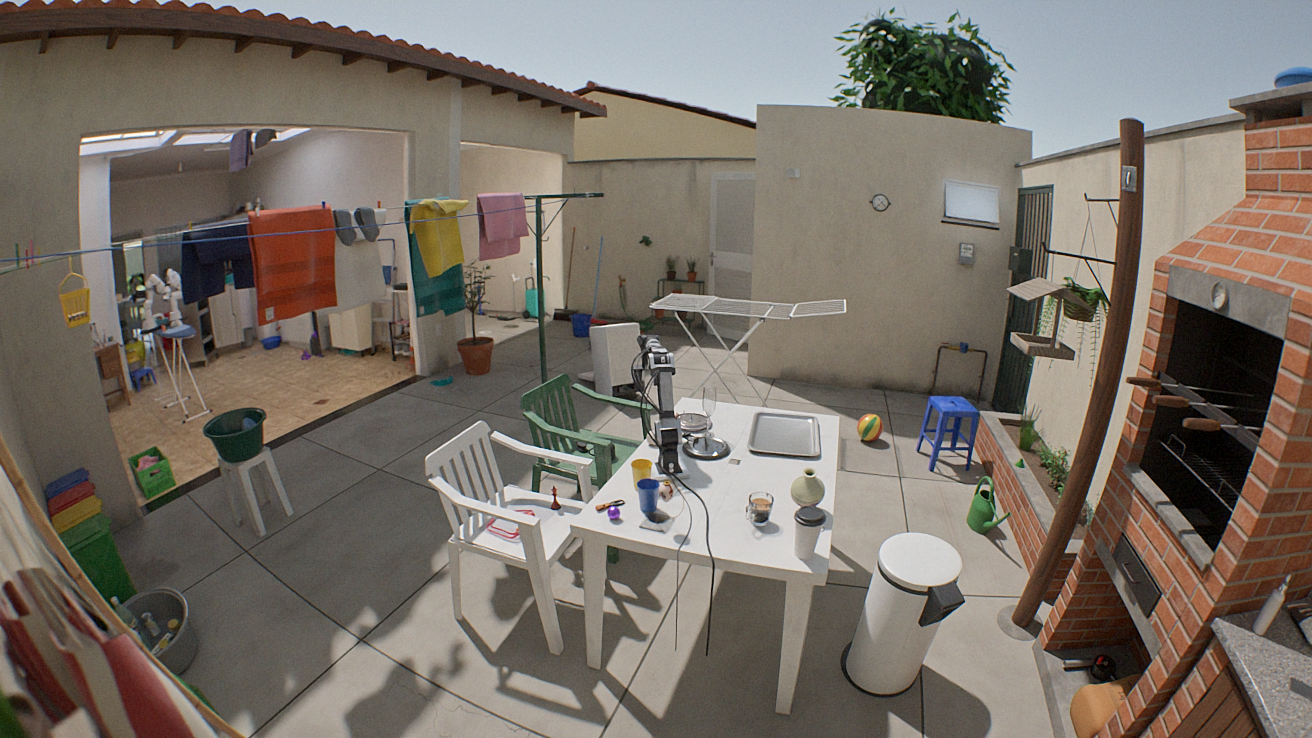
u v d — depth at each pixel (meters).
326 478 2.860
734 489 1.771
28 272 1.050
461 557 2.317
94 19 0.886
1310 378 0.447
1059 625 1.445
